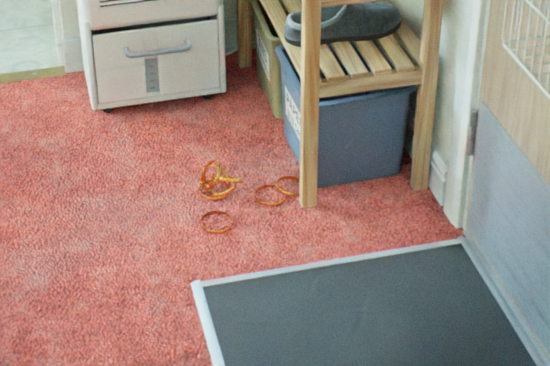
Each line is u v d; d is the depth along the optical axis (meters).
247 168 2.384
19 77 2.728
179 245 2.169
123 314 2.006
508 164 1.934
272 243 2.168
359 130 2.256
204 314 1.997
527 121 1.839
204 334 1.958
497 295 2.020
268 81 2.556
